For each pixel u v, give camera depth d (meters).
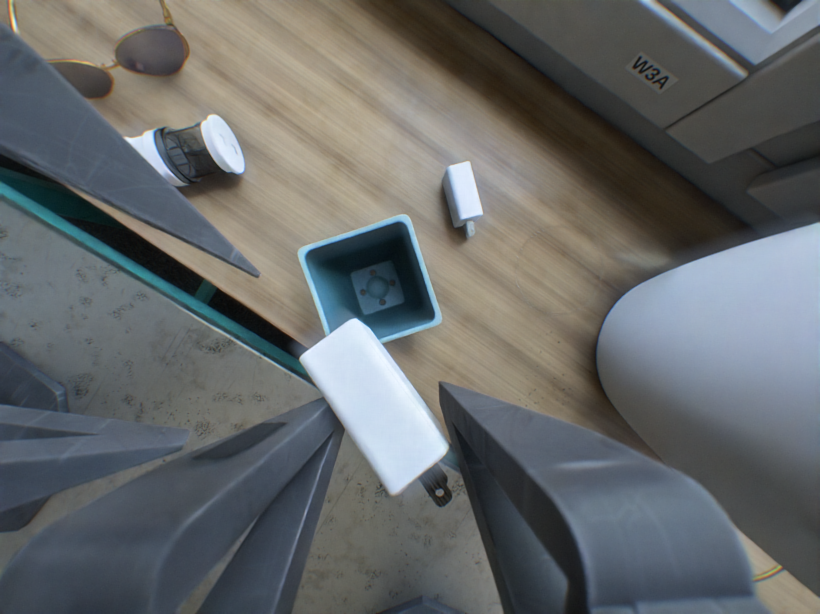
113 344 0.316
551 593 0.057
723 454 0.159
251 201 0.300
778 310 0.145
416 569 0.332
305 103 0.298
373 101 0.299
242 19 0.293
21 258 0.310
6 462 0.057
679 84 0.222
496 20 0.286
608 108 0.296
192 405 0.320
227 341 0.318
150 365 0.317
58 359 0.315
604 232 0.309
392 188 0.302
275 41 0.295
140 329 0.316
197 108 0.295
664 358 0.201
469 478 0.079
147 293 0.315
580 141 0.305
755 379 0.144
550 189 0.306
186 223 0.072
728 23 0.188
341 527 0.328
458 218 0.275
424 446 0.086
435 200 0.304
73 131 0.057
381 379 0.090
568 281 0.310
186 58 0.284
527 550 0.063
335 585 0.330
